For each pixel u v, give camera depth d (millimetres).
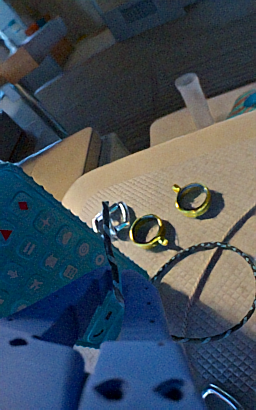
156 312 75
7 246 103
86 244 135
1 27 2730
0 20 2650
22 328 66
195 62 1589
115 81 2094
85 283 96
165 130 714
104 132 1644
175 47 1915
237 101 568
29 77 3370
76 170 640
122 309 169
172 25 2326
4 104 4631
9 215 102
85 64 3012
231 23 1705
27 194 106
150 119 1450
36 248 113
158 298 83
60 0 3914
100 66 2609
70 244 128
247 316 120
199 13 2194
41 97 3167
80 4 3989
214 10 2061
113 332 165
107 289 110
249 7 1745
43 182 682
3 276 102
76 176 625
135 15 2637
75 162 664
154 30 2501
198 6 2364
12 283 106
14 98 4076
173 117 730
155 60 1944
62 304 81
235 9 1849
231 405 104
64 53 3718
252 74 1207
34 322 70
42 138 2203
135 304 80
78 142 722
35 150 2135
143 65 2003
